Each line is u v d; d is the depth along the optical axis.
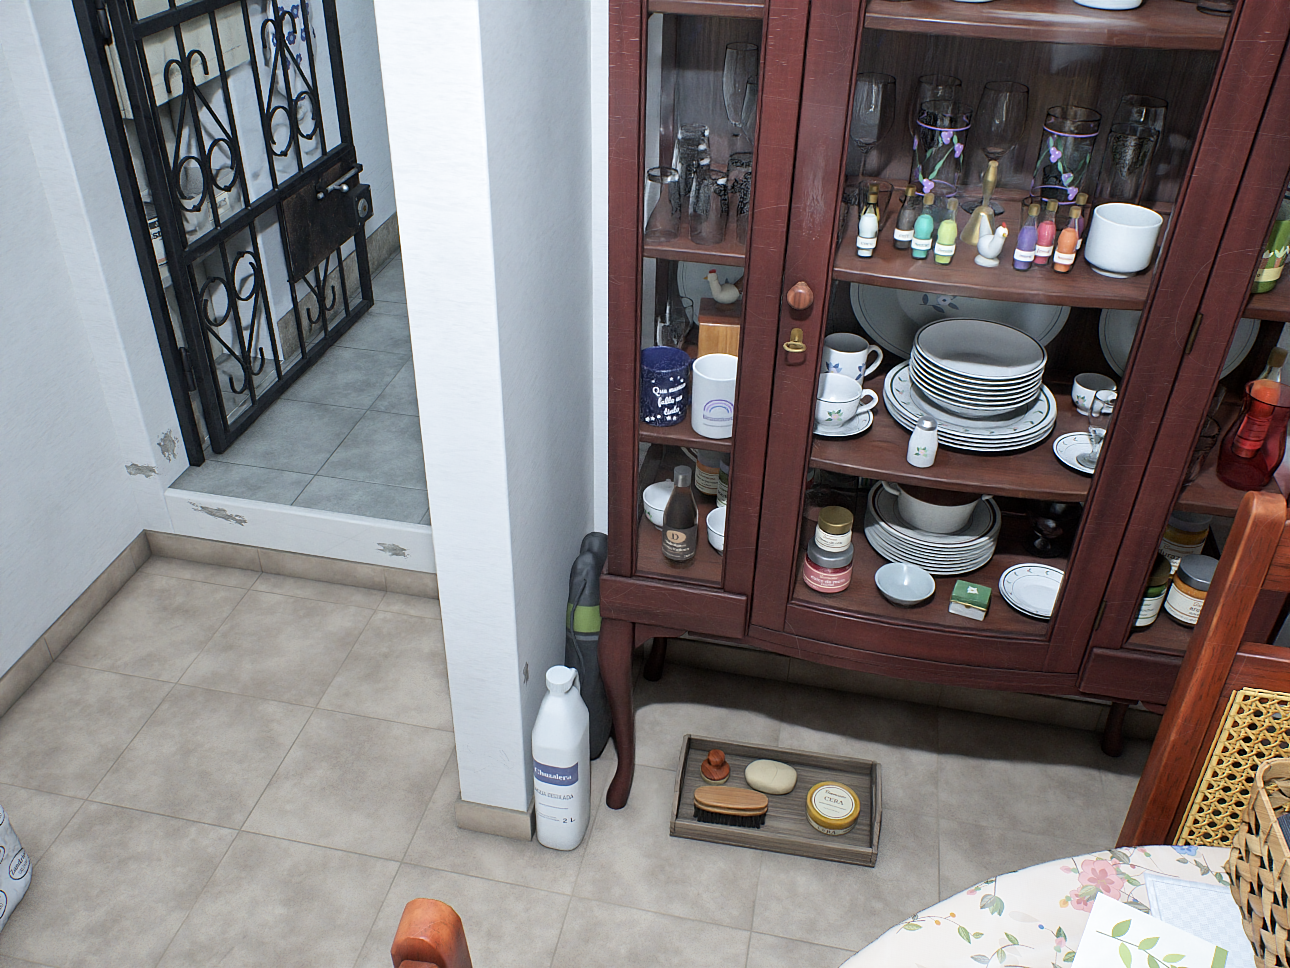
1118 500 1.474
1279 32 1.140
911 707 2.260
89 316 2.278
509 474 1.560
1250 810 0.988
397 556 2.471
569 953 1.801
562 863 1.941
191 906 1.859
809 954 1.806
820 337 1.432
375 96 3.375
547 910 1.864
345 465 2.618
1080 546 1.520
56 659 2.331
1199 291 1.303
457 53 1.231
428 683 2.293
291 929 1.827
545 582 1.858
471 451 1.533
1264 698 1.080
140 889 1.884
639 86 1.310
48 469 2.246
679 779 1.980
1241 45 1.149
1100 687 1.643
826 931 1.841
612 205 1.396
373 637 2.403
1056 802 2.068
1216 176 1.226
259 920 1.840
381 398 2.874
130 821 1.998
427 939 0.620
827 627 1.682
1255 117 1.189
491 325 1.415
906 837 1.998
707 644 2.301
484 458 1.535
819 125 1.285
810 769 2.111
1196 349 1.343
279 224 2.740
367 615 2.461
